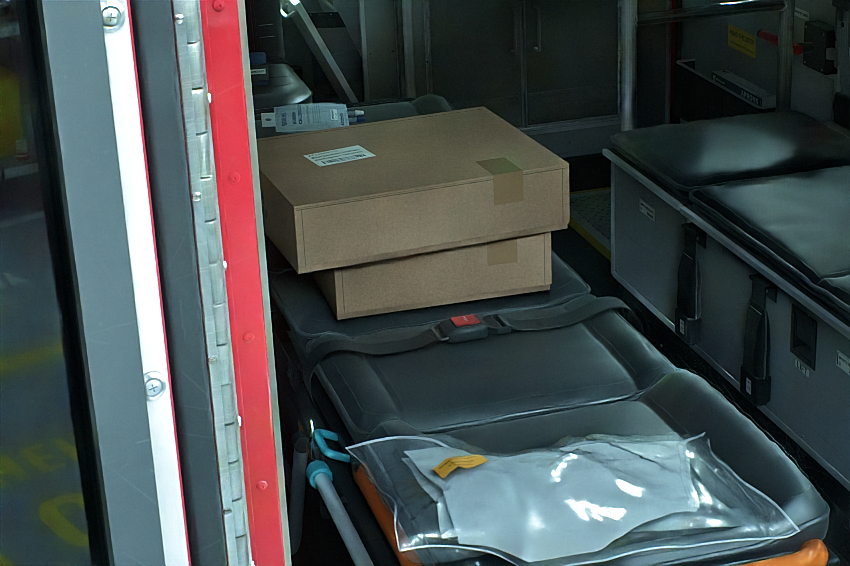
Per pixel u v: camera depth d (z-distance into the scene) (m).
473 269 2.718
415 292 2.706
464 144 2.792
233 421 0.980
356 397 2.423
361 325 2.714
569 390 2.447
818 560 2.027
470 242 2.671
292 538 2.562
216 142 0.934
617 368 2.499
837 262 2.768
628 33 3.475
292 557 2.894
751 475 2.136
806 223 2.922
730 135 3.396
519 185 2.659
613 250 3.598
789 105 3.643
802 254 2.799
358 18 4.898
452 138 2.826
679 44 4.513
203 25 0.909
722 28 4.260
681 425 2.302
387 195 2.587
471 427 2.378
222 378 0.963
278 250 2.968
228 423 0.978
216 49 0.918
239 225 0.957
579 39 4.739
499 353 2.550
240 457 0.993
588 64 4.774
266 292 1.031
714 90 4.231
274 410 1.059
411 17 4.563
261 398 0.999
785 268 2.807
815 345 2.769
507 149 2.757
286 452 3.254
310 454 2.398
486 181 2.637
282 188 2.621
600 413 2.360
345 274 2.663
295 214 2.545
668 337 3.417
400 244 2.623
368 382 2.463
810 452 2.842
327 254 2.586
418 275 2.697
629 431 2.300
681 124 3.496
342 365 2.524
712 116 4.265
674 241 3.277
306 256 2.575
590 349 2.557
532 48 4.708
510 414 2.411
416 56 4.618
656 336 3.478
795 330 2.837
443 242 2.648
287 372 2.685
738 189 3.108
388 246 2.617
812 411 2.817
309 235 2.565
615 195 3.545
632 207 3.463
